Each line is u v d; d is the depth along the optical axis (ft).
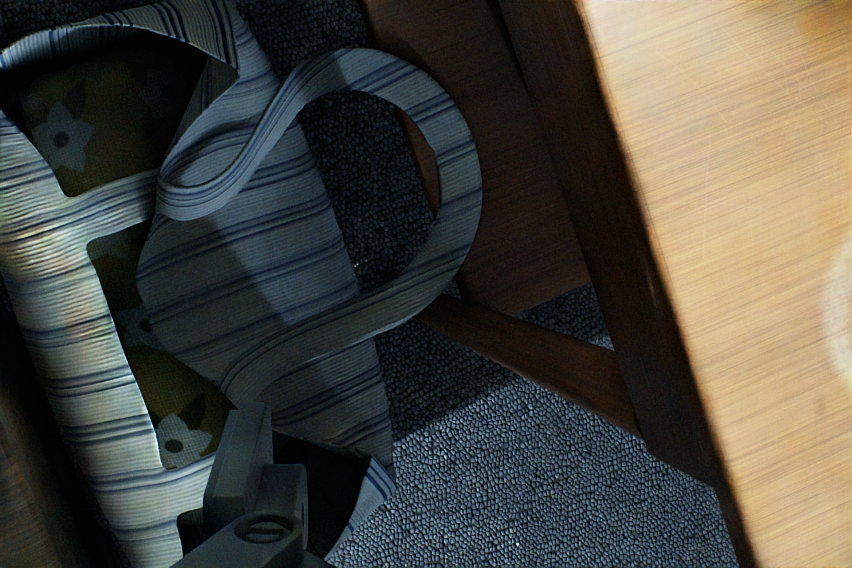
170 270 2.823
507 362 2.590
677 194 1.547
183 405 2.898
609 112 1.525
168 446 2.951
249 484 0.790
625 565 3.766
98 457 2.626
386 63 2.819
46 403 3.034
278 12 3.365
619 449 3.725
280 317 2.976
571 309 3.646
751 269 1.581
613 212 1.812
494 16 2.875
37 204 2.501
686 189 1.549
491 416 3.620
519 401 3.636
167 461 2.969
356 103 3.439
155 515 2.601
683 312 1.566
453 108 2.854
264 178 2.925
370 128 3.455
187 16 2.566
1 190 2.503
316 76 2.784
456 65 2.865
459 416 3.597
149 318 2.774
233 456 0.810
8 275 2.637
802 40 1.566
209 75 2.635
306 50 3.393
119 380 2.567
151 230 2.704
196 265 2.860
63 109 2.768
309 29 3.389
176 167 2.757
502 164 2.914
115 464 2.610
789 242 1.589
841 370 1.625
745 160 1.564
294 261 2.980
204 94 2.606
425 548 3.612
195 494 2.615
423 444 3.580
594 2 1.498
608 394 2.121
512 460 3.648
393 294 2.880
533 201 2.941
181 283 2.838
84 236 2.519
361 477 3.220
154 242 2.764
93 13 3.254
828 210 1.598
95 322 2.545
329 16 3.399
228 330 2.901
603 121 1.544
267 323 2.961
